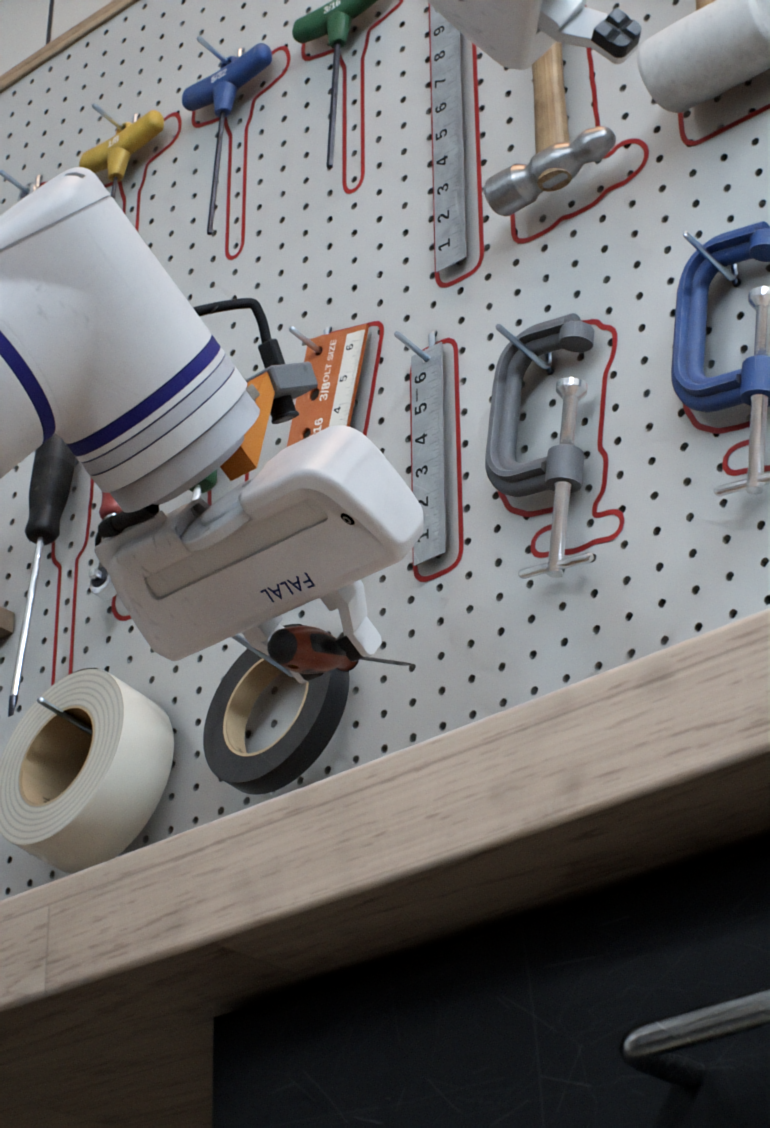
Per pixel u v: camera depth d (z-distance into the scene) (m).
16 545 2.011
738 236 1.544
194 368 1.318
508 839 0.737
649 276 1.629
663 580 1.522
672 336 1.594
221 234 1.977
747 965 0.715
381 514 1.312
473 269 1.751
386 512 1.315
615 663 1.524
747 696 0.694
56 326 1.283
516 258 1.725
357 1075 0.803
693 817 0.722
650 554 1.538
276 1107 0.822
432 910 0.784
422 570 1.672
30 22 2.380
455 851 0.748
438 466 1.685
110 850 1.731
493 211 1.761
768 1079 0.695
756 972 0.712
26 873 1.843
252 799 1.703
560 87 1.716
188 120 2.073
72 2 2.339
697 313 1.555
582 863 0.752
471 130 1.812
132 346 1.300
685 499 1.535
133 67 2.166
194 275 1.981
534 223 1.726
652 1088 0.722
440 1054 0.782
